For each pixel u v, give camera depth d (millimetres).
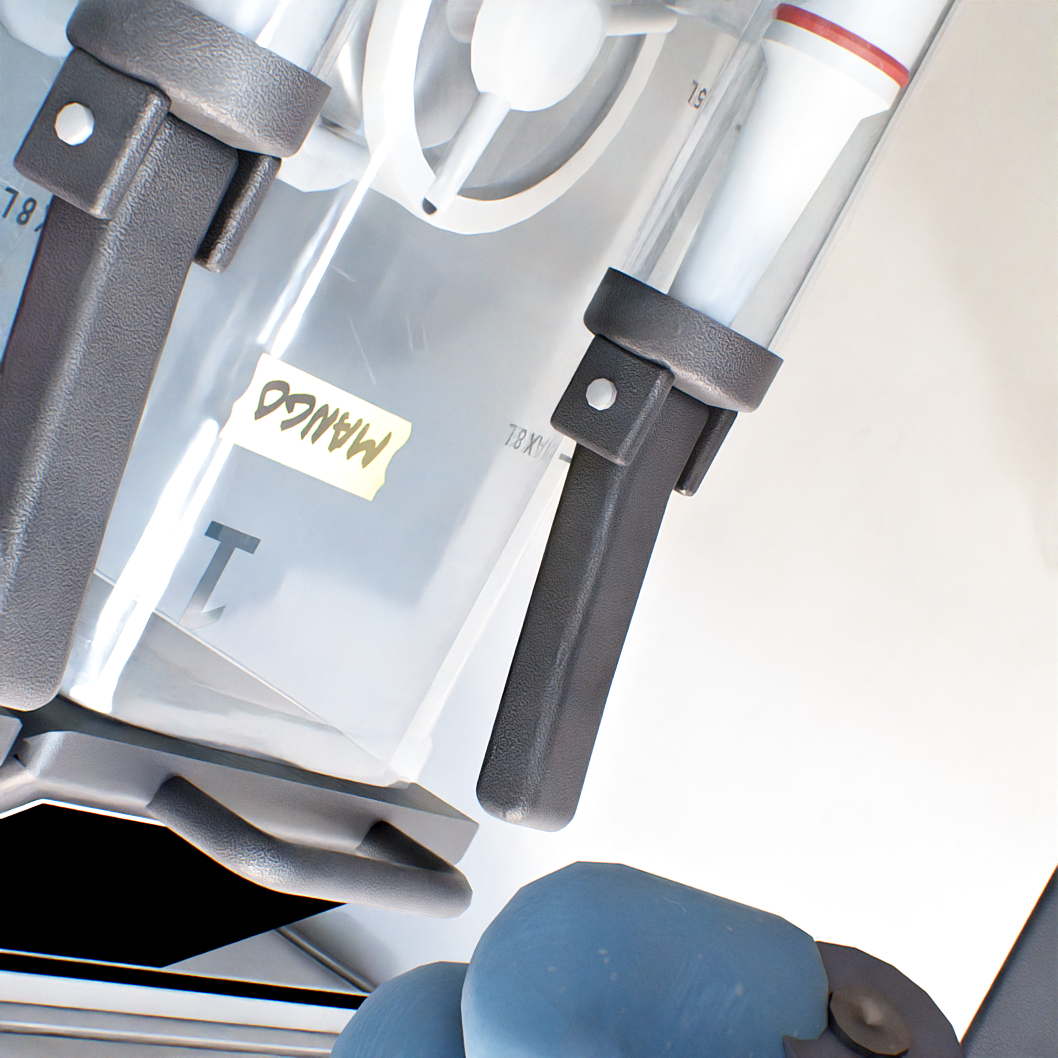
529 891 162
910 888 1128
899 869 1131
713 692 1180
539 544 1229
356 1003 1134
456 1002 168
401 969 1221
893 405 1168
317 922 1243
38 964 970
